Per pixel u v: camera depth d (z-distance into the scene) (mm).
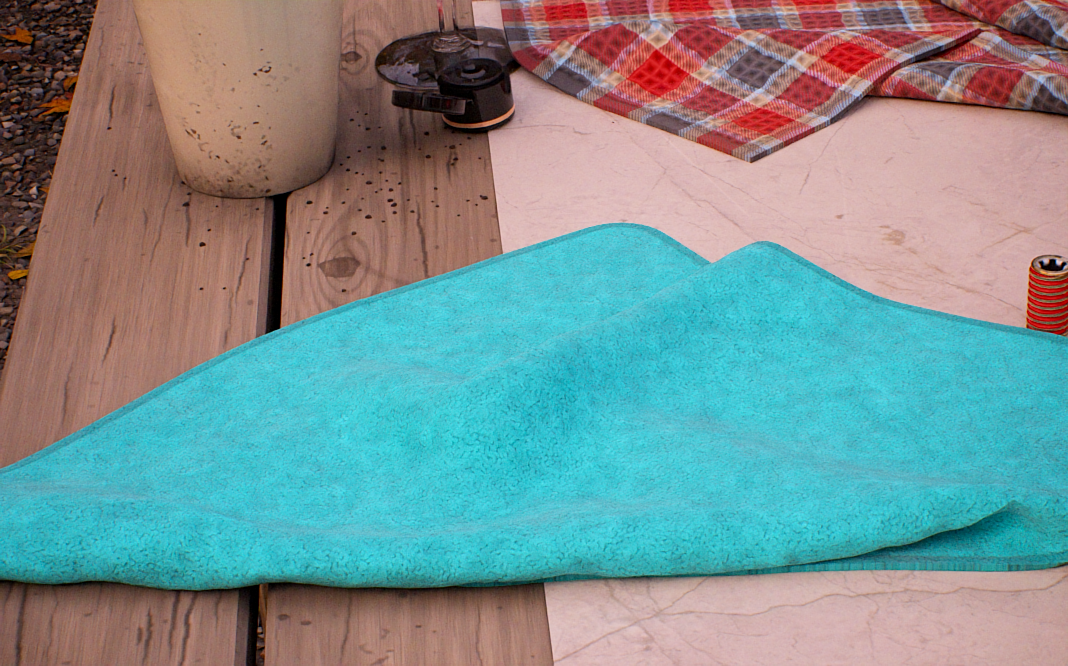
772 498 712
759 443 753
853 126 980
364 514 735
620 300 853
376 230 919
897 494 704
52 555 710
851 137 971
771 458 736
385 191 949
